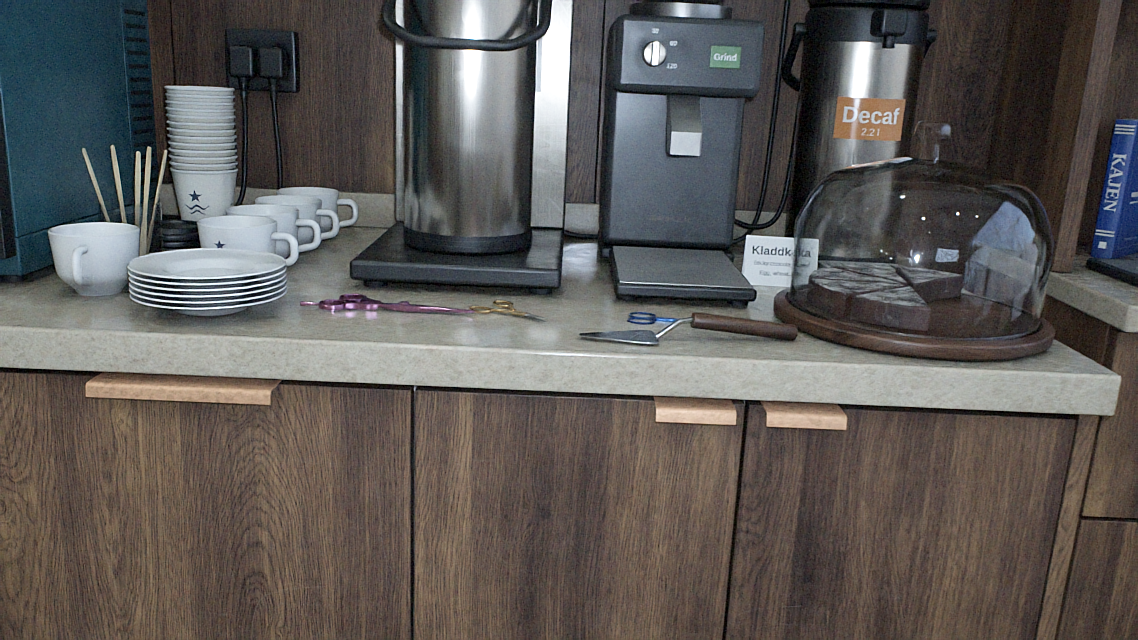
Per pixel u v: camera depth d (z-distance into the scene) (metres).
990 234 1.373
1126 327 1.027
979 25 1.346
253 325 0.862
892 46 1.119
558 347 0.838
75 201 1.059
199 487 0.879
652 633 0.918
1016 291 1.286
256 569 0.901
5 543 0.894
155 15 1.344
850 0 1.150
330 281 1.049
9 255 0.940
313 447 0.868
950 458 0.870
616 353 0.829
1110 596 1.132
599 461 0.872
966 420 0.861
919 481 0.876
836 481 0.876
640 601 0.909
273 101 1.340
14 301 0.905
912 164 1.397
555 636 0.919
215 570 0.901
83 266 0.914
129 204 1.192
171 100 1.192
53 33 0.999
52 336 0.823
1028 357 0.877
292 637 0.920
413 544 0.910
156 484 0.878
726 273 1.075
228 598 0.909
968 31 1.348
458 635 0.919
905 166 1.218
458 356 0.827
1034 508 0.883
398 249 1.077
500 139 1.035
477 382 0.833
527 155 1.073
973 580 0.902
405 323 0.893
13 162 0.938
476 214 1.047
